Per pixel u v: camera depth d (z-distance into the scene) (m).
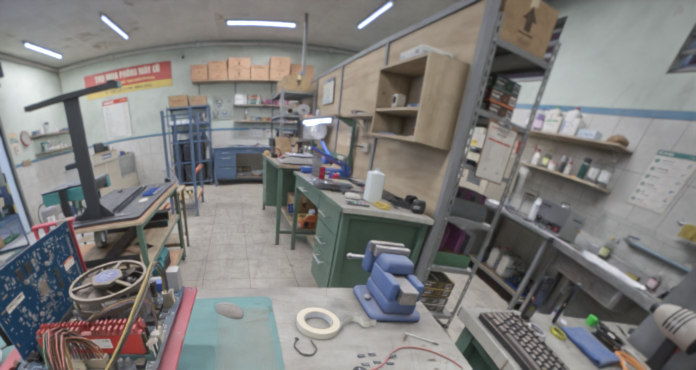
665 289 0.894
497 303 2.237
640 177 0.895
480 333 0.497
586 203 1.357
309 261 2.580
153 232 1.921
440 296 1.738
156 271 1.952
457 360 0.419
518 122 1.753
